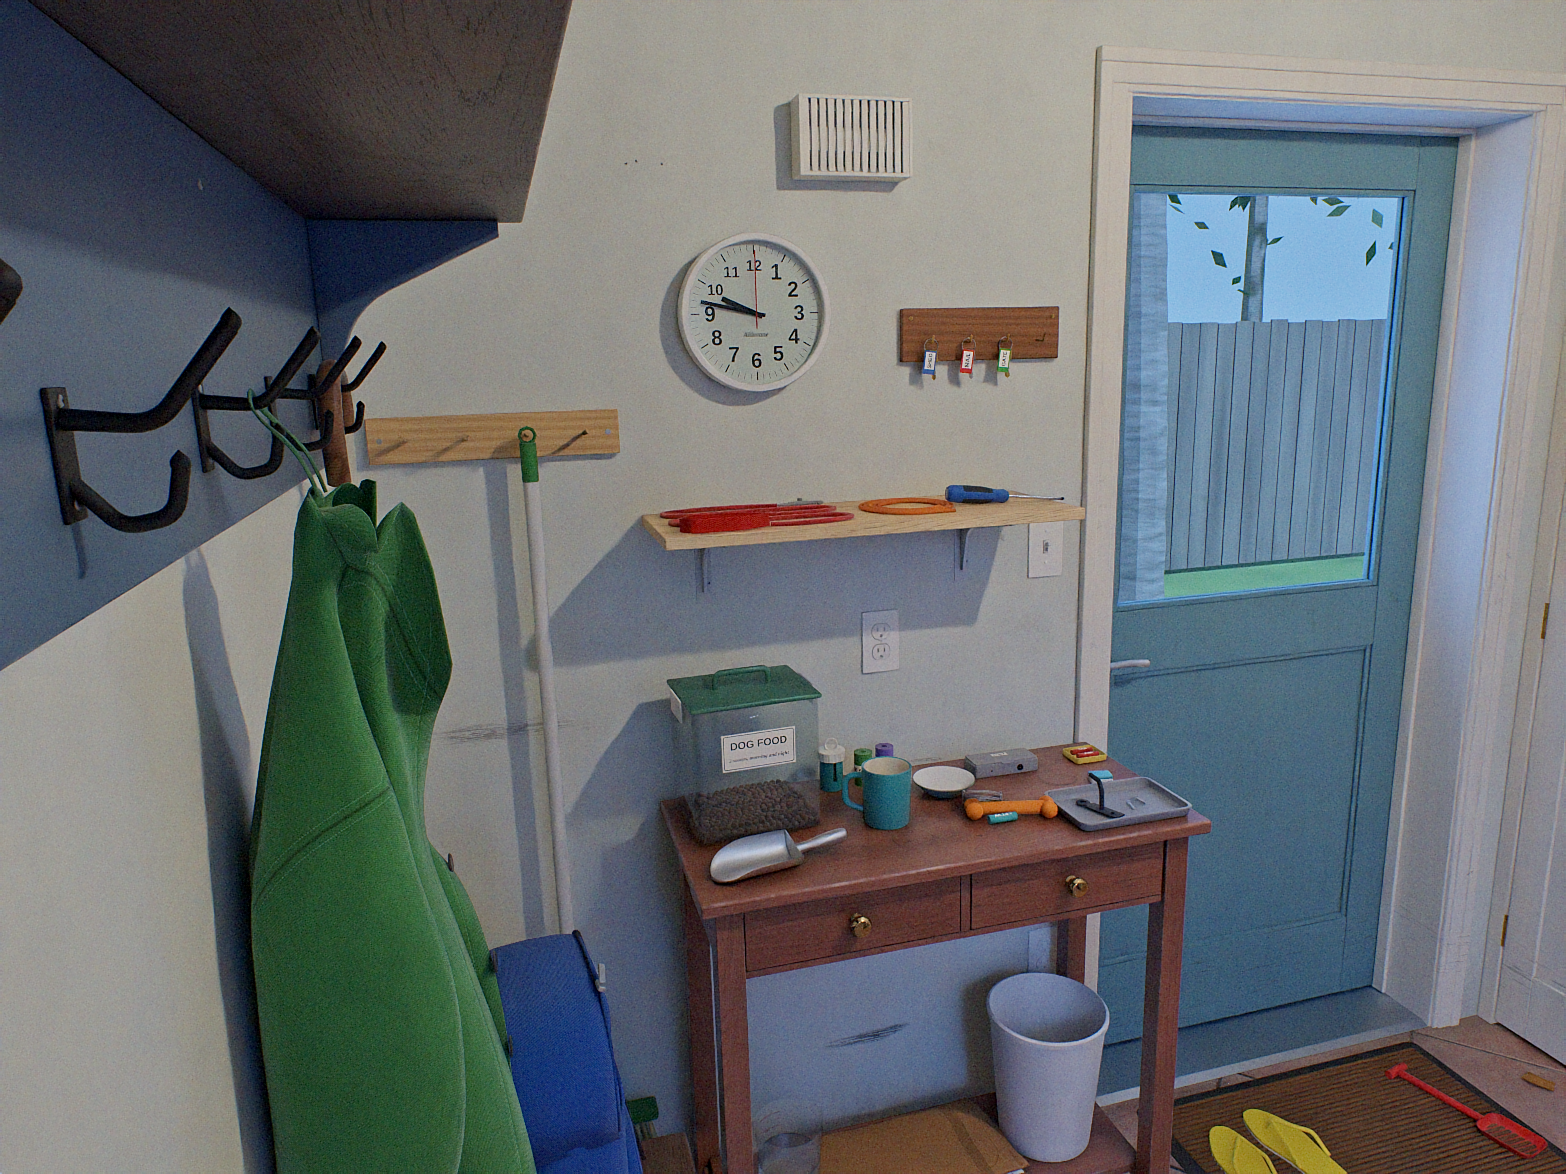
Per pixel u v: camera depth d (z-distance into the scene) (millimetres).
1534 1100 2238
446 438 1599
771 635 1829
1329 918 2553
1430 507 2348
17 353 429
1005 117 1762
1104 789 1788
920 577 1887
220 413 740
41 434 445
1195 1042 2440
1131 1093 2284
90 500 467
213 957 688
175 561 614
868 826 1687
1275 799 2441
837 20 1655
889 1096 2094
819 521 1575
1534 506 2258
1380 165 2169
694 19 1596
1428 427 2336
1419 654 2416
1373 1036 2452
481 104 686
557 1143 1178
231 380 780
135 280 583
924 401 1822
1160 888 1710
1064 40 1764
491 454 1622
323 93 648
